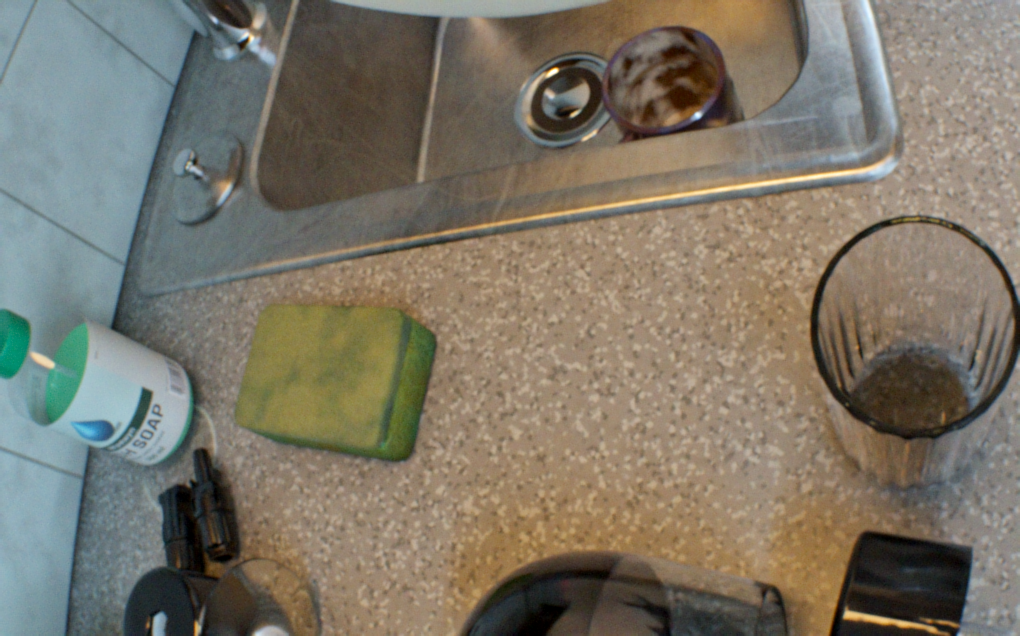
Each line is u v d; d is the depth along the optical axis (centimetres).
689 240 37.2
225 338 48.3
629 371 36.4
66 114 50.8
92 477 50.1
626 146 40.2
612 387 36.5
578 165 41.0
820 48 37.2
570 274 39.3
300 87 57.3
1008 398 28.5
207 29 55.5
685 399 34.8
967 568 22.8
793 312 33.9
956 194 32.1
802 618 29.4
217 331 48.8
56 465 48.2
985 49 33.4
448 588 36.5
